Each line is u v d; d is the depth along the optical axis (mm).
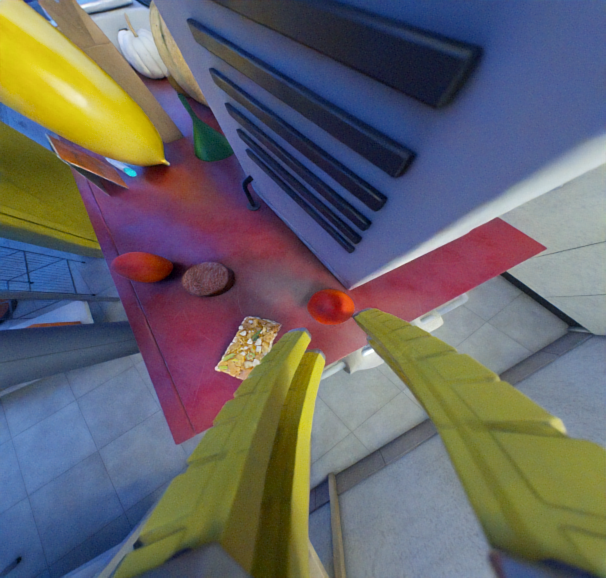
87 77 183
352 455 825
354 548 553
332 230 106
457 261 205
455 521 510
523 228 814
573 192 629
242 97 82
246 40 58
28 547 769
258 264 217
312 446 845
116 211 262
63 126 200
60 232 784
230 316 195
